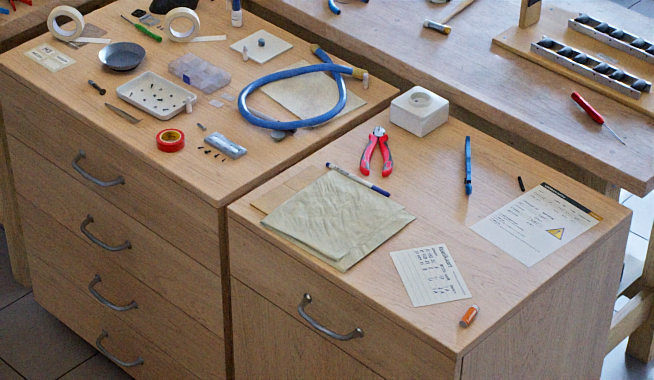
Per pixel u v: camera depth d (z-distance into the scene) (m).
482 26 2.909
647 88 2.687
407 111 2.651
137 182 2.678
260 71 2.846
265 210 2.466
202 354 2.818
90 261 2.995
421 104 2.654
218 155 2.606
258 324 2.596
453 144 2.645
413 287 2.309
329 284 2.357
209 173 2.560
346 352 2.425
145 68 2.850
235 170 2.569
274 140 2.648
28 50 2.899
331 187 2.516
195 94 2.774
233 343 2.701
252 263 2.508
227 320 2.700
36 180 3.000
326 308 2.399
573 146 2.561
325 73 2.843
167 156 2.601
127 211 2.763
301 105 2.739
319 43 3.050
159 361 2.979
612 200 2.510
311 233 2.408
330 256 2.352
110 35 2.954
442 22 2.899
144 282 2.855
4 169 3.233
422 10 2.960
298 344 2.525
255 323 2.602
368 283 2.317
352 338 2.346
